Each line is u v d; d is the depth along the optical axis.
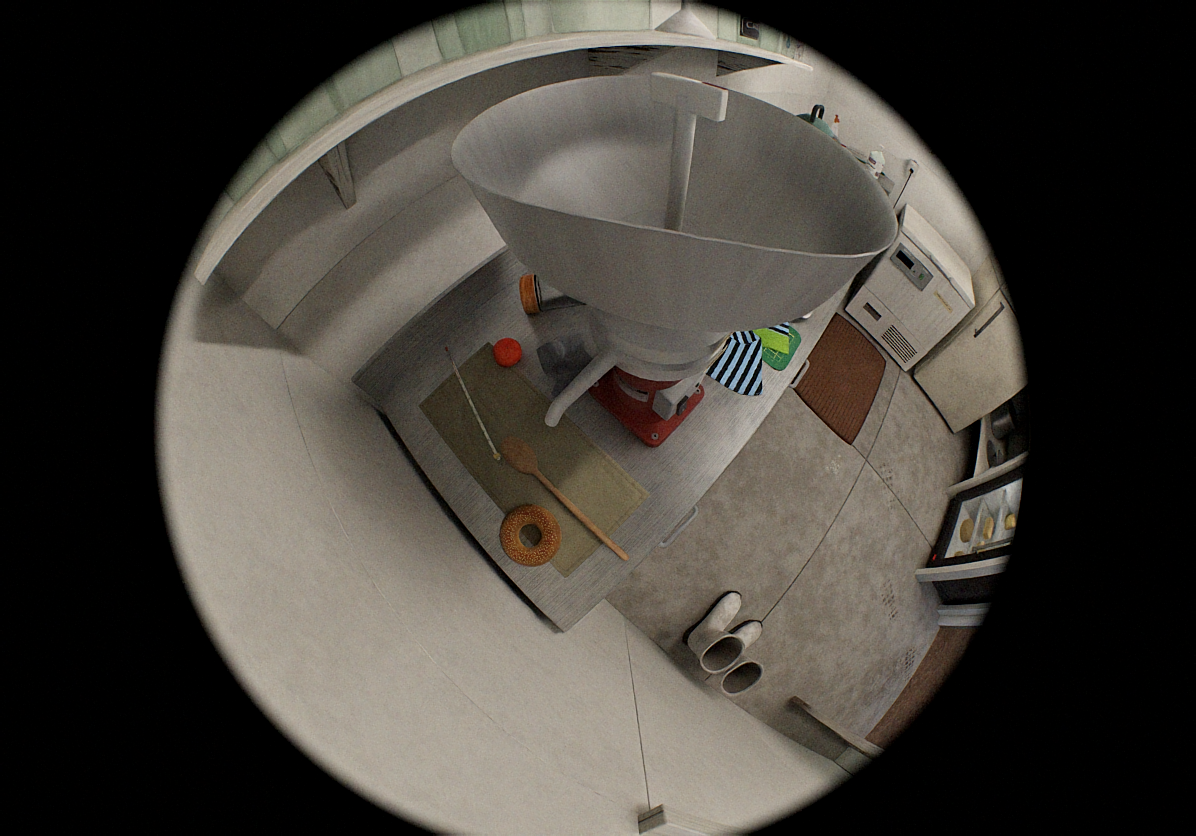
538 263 0.190
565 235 0.143
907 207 1.015
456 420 0.642
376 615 0.211
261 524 0.153
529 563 0.521
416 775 0.091
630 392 0.525
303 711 0.072
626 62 0.339
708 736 0.491
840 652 1.100
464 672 0.242
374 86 0.200
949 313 0.985
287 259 0.314
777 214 0.276
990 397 0.920
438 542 0.464
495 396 0.653
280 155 0.176
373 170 0.329
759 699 1.081
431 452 0.624
